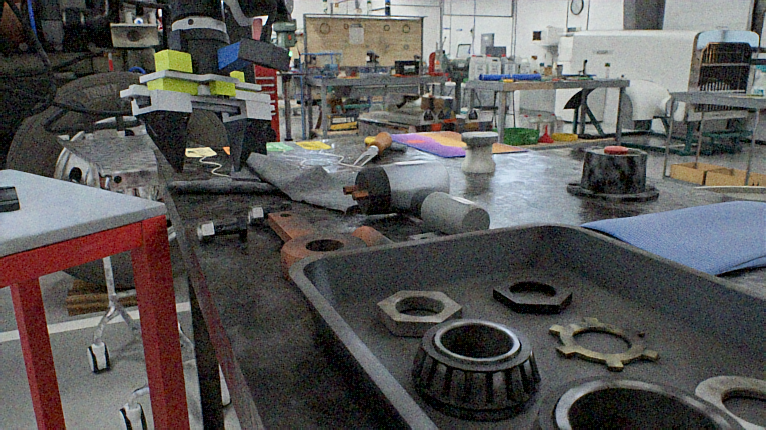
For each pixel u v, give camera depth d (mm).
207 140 2802
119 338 2552
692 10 8678
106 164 1638
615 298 490
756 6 7733
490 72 6759
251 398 362
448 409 332
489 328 376
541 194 871
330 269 471
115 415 2003
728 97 4295
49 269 668
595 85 6653
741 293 398
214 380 1418
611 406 295
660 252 596
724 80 7069
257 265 581
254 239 663
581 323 437
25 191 853
